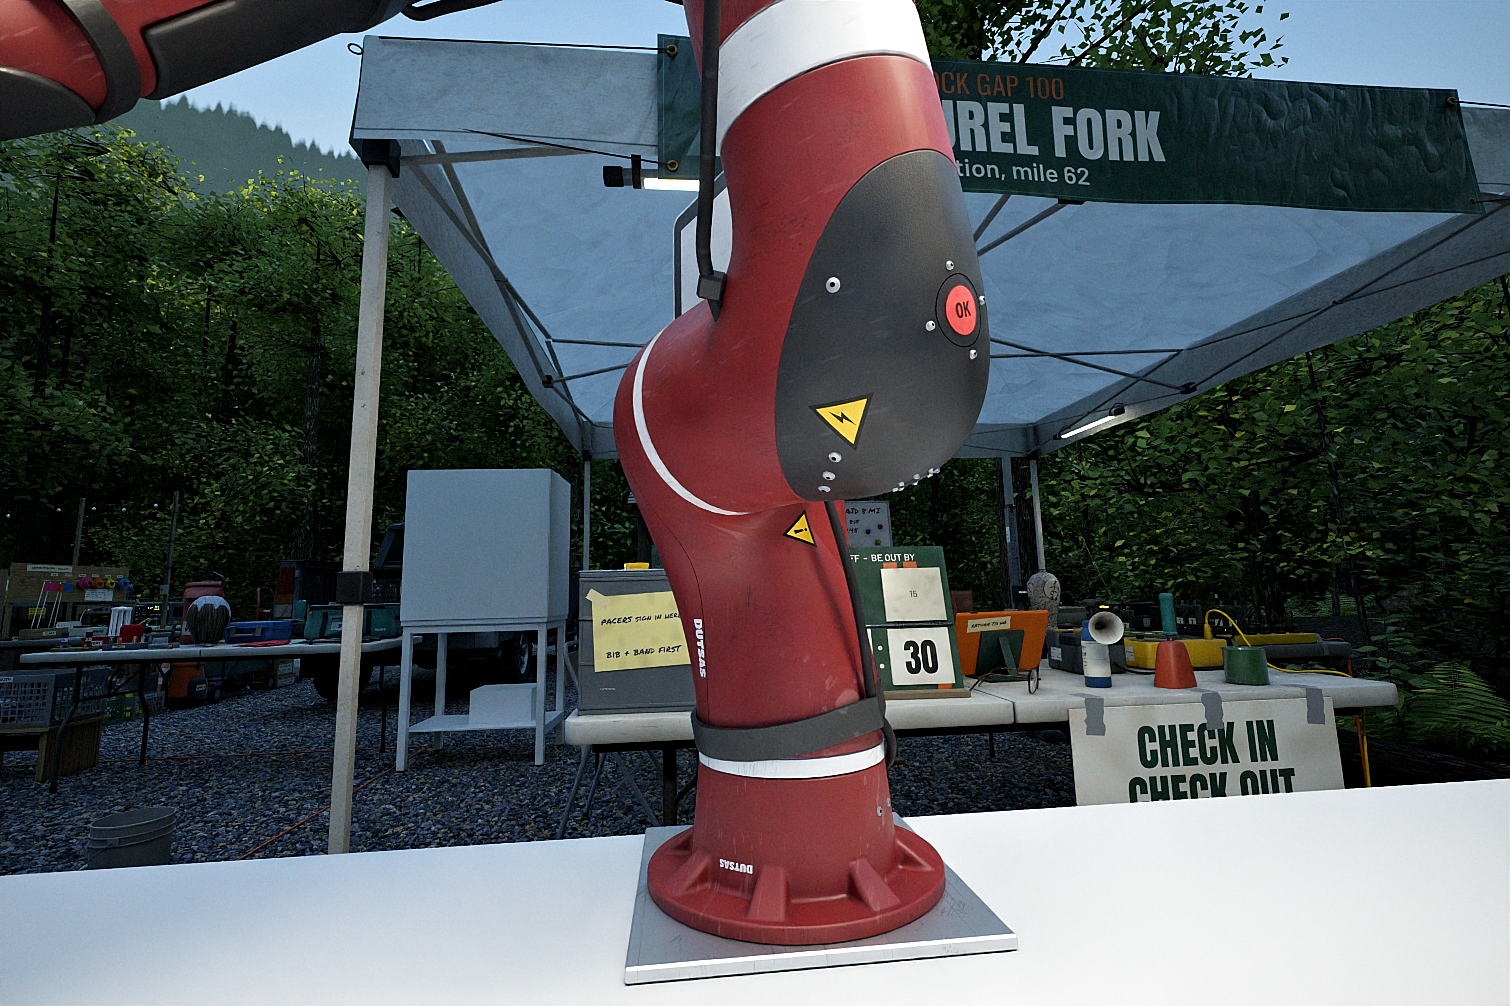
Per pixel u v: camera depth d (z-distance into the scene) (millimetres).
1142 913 428
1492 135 1623
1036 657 1786
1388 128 1574
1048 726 1459
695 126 1369
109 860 2186
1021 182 1439
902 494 21587
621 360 3623
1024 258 3158
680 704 1368
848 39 275
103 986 374
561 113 1362
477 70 1360
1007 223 3032
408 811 3163
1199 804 635
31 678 3936
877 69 277
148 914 461
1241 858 509
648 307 3146
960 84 1463
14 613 6597
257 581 26638
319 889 494
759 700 443
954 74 1464
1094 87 1496
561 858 542
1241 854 516
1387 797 641
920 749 4157
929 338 282
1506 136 1628
